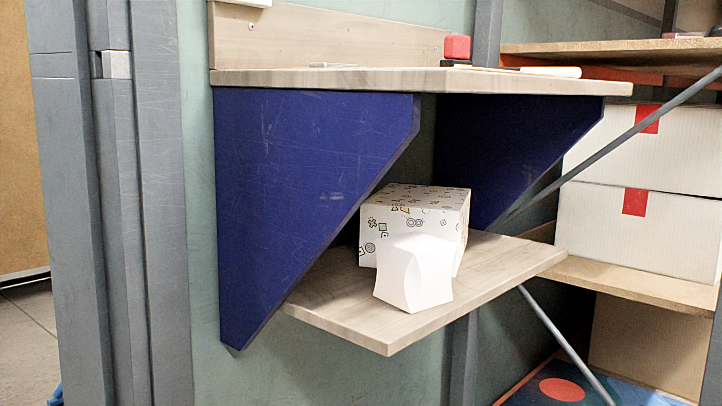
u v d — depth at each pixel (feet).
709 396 3.188
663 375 5.373
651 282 3.726
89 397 2.751
